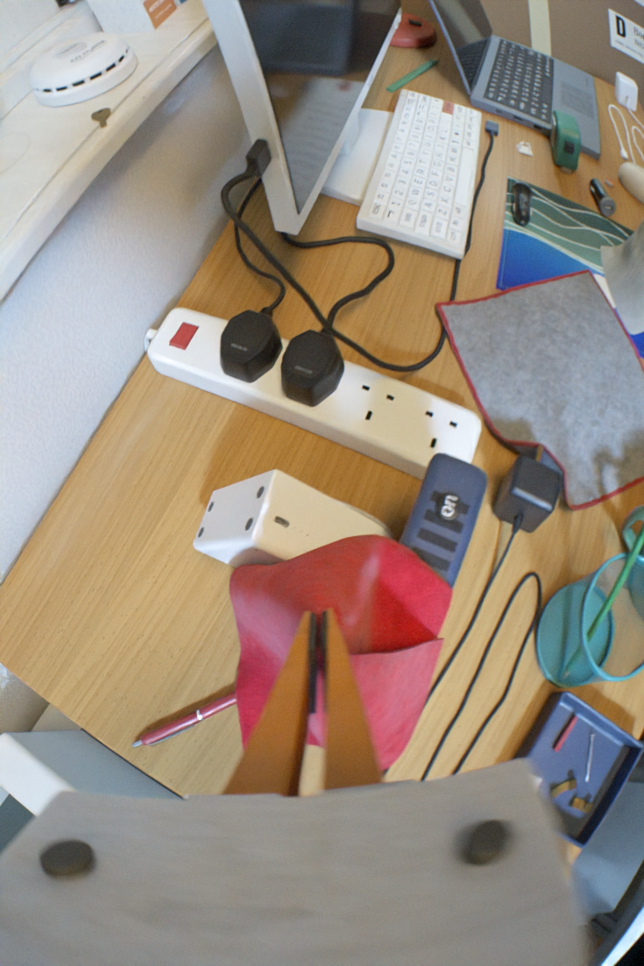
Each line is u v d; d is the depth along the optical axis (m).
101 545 0.478
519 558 0.318
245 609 0.285
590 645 0.255
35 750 0.478
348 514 0.306
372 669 0.181
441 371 0.405
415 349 0.424
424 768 0.290
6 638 0.477
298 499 0.302
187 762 0.369
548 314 0.366
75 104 0.438
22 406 0.471
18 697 0.656
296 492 0.303
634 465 0.280
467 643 0.315
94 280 0.480
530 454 0.327
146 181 0.479
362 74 0.404
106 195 0.448
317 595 0.182
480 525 0.344
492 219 0.430
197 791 0.355
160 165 0.485
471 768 0.271
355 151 0.525
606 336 0.326
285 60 0.286
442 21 0.408
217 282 0.543
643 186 0.310
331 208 0.523
